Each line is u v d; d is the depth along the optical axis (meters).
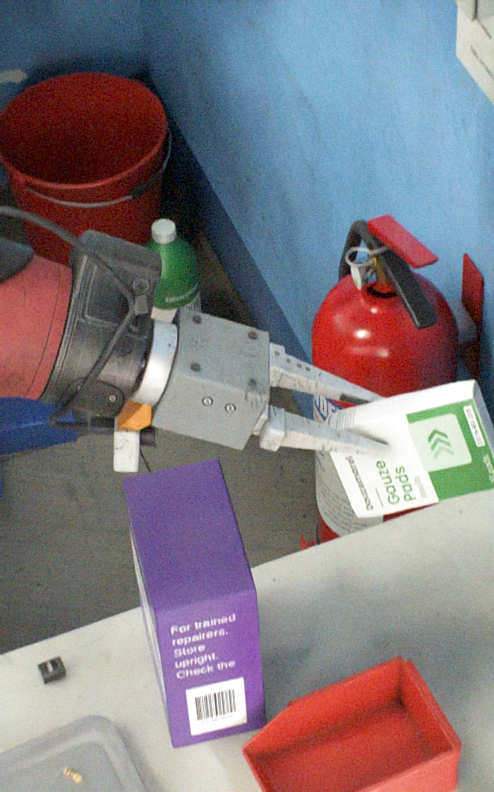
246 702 1.364
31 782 1.369
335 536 2.034
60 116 2.917
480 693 1.404
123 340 1.162
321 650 1.437
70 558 2.559
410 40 1.857
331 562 1.492
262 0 2.299
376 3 1.918
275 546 2.555
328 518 2.025
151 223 2.865
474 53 1.702
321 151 2.250
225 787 1.362
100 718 1.387
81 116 2.926
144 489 1.339
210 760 1.378
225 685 1.343
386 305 1.826
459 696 1.403
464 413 1.214
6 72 2.930
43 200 2.755
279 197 2.489
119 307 1.167
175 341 1.188
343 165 2.183
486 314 1.879
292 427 1.205
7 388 1.163
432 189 1.922
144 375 1.182
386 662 1.366
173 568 1.292
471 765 1.364
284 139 2.386
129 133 2.924
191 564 1.293
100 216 2.771
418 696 1.354
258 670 1.340
